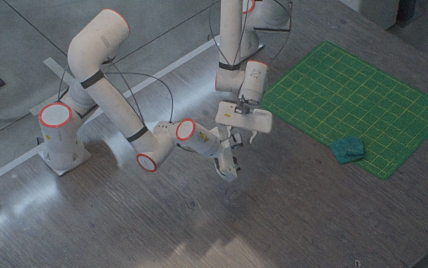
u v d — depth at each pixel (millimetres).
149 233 3072
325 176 3215
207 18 5030
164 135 2961
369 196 3153
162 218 3112
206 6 5097
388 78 3524
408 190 3166
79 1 5151
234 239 3047
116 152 3314
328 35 3698
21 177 3248
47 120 3121
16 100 4650
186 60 3627
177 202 3156
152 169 2940
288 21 3470
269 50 3649
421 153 3275
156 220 3107
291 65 3589
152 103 3472
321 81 3523
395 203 3130
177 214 3122
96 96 2840
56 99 4647
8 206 3164
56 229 3094
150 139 2913
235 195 3169
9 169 3278
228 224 3088
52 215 3133
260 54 3635
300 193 3168
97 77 2821
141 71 4767
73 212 3139
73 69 2815
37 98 4656
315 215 3104
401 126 3359
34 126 4529
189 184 3207
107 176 3240
